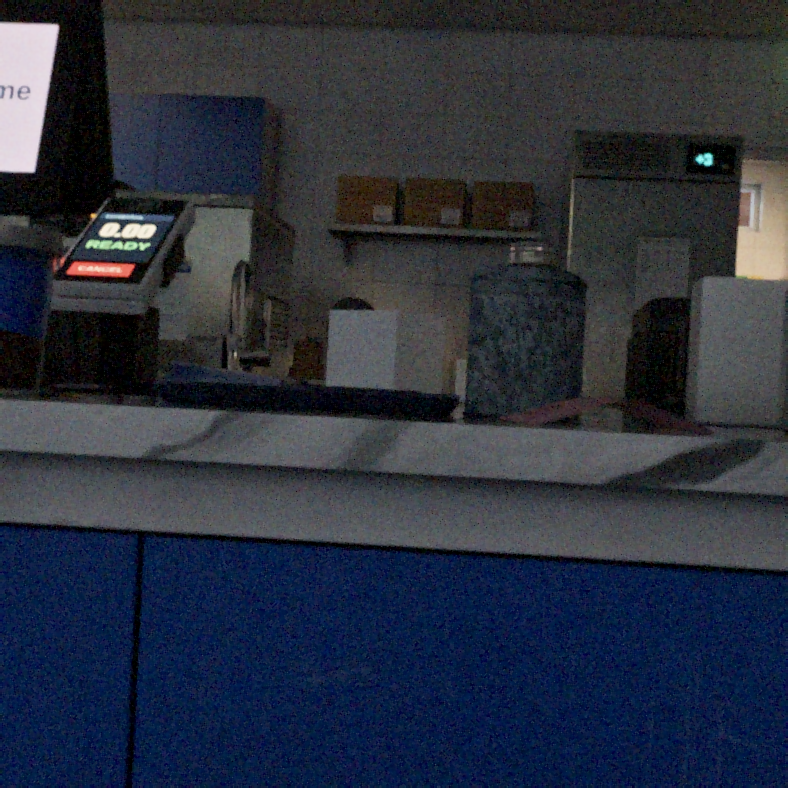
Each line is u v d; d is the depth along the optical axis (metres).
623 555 0.699
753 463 0.652
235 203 3.407
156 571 0.723
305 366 3.431
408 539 0.709
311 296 5.606
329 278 5.599
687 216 4.783
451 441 0.664
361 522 0.711
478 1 5.144
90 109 1.468
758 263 8.288
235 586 0.720
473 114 5.542
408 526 0.709
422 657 0.712
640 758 0.702
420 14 5.369
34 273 0.756
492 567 0.708
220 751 0.721
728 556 0.694
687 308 1.311
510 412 0.809
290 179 5.610
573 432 0.659
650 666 0.701
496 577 0.708
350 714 0.715
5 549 0.731
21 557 0.730
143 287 0.913
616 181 4.803
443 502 0.707
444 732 0.711
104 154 1.499
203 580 0.721
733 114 5.452
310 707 0.717
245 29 5.621
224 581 0.720
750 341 0.931
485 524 0.705
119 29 5.667
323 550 0.716
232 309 1.362
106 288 0.913
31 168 1.352
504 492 0.704
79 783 0.728
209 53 5.635
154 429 0.677
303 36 5.600
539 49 5.517
